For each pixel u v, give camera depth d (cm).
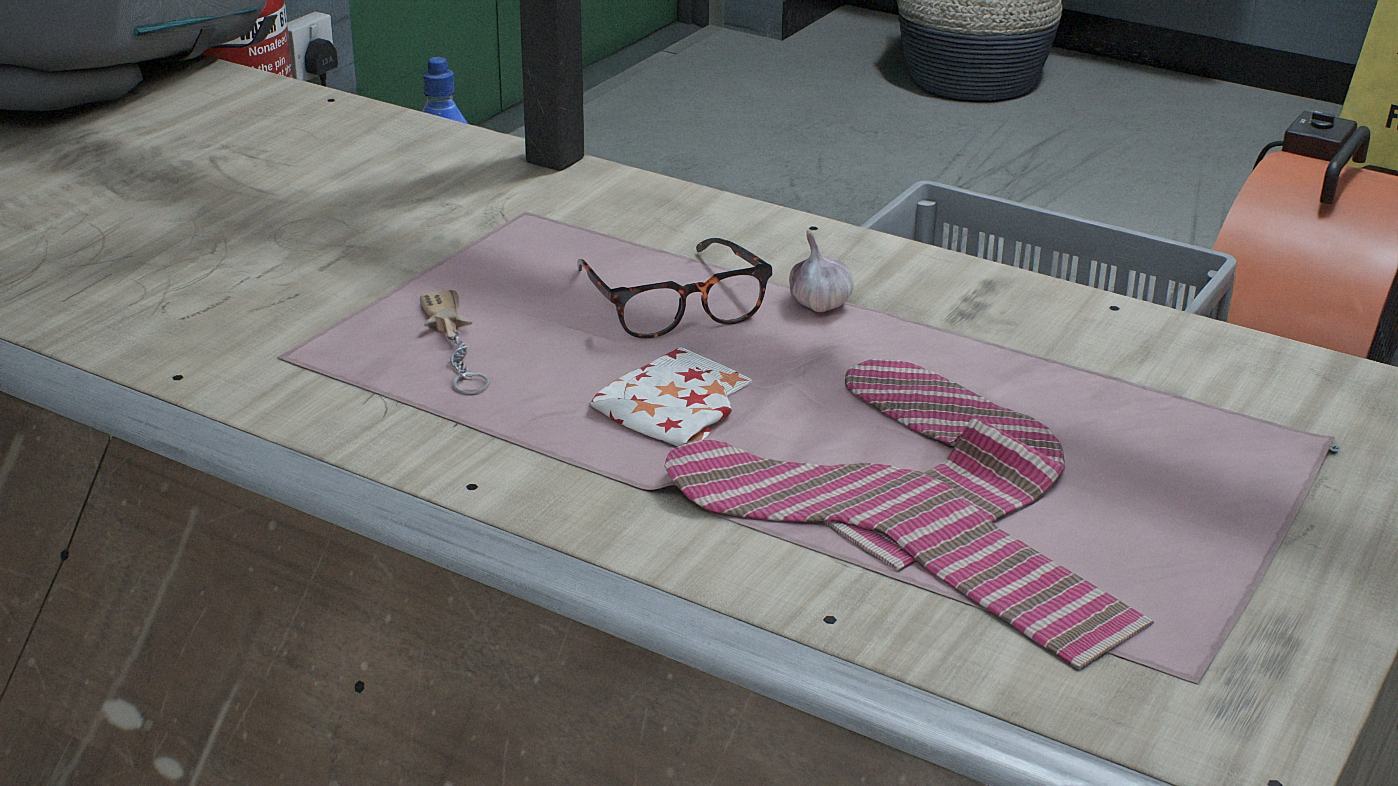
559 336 153.0
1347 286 209.6
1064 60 409.1
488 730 123.7
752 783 115.5
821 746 114.2
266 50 252.7
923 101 387.4
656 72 400.6
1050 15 378.4
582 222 172.2
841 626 120.1
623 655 120.9
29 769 136.6
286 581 132.8
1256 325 212.3
